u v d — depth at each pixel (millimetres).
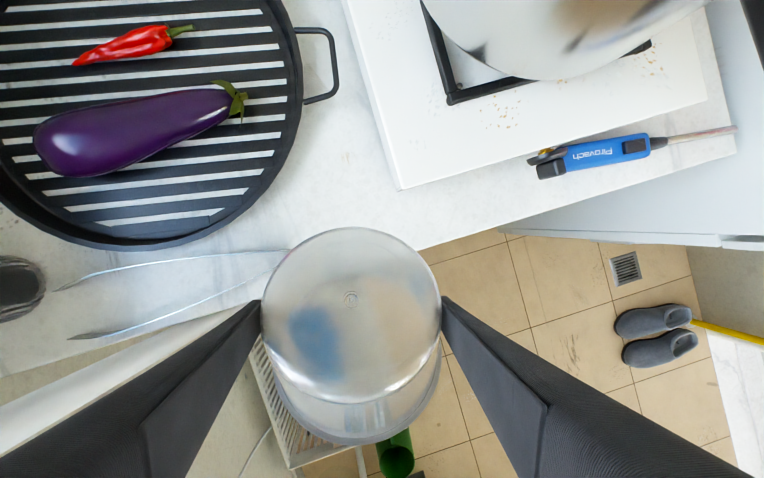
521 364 70
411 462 1068
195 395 68
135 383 62
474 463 1222
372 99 324
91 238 323
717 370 1284
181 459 62
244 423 882
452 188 365
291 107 347
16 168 328
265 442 970
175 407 60
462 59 299
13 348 337
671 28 313
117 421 51
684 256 1256
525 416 61
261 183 347
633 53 301
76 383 208
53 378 427
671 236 537
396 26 293
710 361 1280
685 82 316
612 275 1236
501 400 71
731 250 1103
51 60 329
